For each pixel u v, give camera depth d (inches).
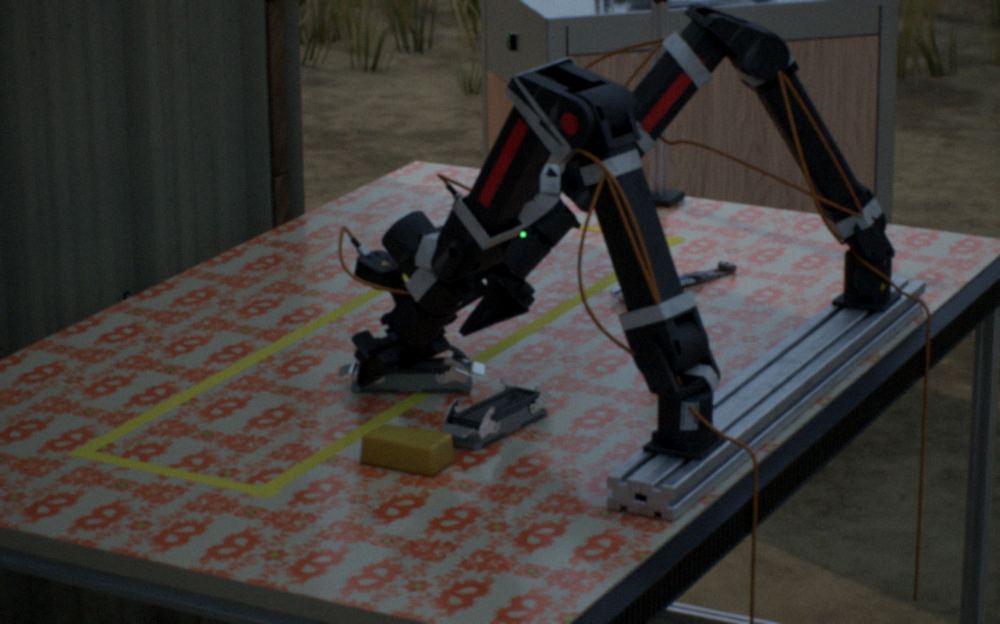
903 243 148.41
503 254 120.24
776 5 207.25
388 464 116.85
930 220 274.77
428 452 115.69
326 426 122.07
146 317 137.34
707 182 210.35
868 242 130.80
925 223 273.75
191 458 118.40
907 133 308.75
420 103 324.41
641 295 113.07
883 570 190.68
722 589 188.00
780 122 128.50
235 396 125.97
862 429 125.71
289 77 167.44
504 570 106.47
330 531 110.41
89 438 120.84
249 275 143.99
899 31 349.16
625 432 120.96
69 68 149.06
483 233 117.90
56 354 131.95
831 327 129.74
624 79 205.79
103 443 120.21
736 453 116.55
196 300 139.94
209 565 107.16
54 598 152.87
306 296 140.39
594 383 127.19
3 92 143.23
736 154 210.32
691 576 109.11
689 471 112.08
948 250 147.08
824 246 148.00
